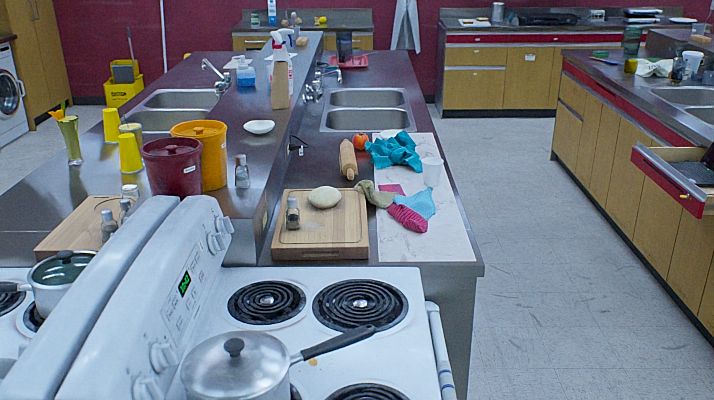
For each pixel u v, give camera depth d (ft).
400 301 5.055
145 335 3.519
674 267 9.964
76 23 20.942
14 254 5.819
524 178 15.412
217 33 21.062
